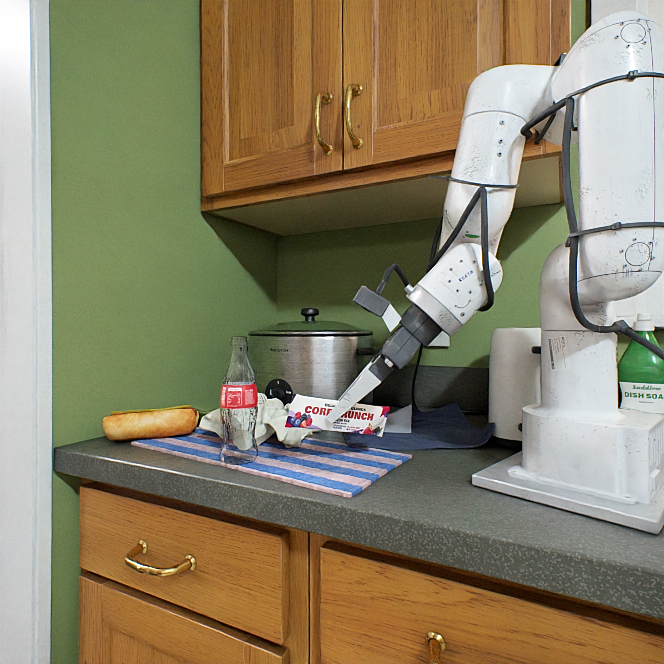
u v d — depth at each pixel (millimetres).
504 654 425
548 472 503
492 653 430
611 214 408
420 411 947
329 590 512
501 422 699
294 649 558
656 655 371
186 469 601
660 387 762
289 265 1265
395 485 537
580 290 461
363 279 1158
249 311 1170
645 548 385
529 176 781
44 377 702
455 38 723
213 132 960
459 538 420
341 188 842
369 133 792
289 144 879
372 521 461
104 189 803
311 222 1111
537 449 516
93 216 784
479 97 524
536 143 571
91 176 781
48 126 710
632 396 783
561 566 381
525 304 979
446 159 749
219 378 1068
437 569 469
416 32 753
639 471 450
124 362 838
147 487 616
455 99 728
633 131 402
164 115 925
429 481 551
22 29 704
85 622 717
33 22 697
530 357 680
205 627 600
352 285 1173
